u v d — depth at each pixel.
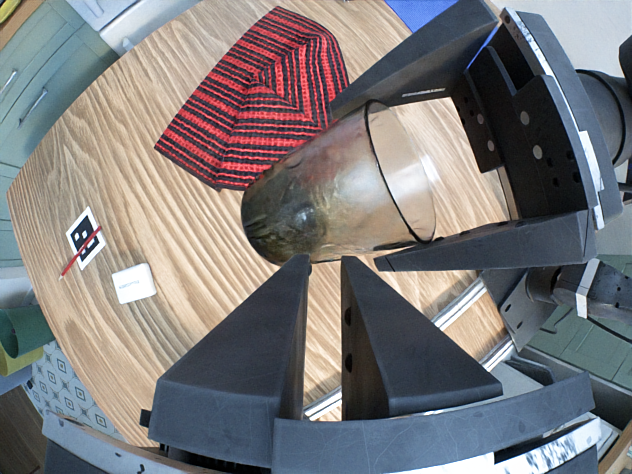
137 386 0.382
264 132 0.394
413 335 0.051
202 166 0.397
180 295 0.392
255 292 0.075
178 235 0.395
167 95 0.401
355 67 0.415
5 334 0.746
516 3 0.563
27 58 0.334
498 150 0.115
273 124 0.395
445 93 0.140
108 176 0.393
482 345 0.408
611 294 0.206
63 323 0.378
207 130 0.399
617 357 0.461
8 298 0.820
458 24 0.084
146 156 0.397
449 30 0.088
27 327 0.798
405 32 0.423
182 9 0.552
